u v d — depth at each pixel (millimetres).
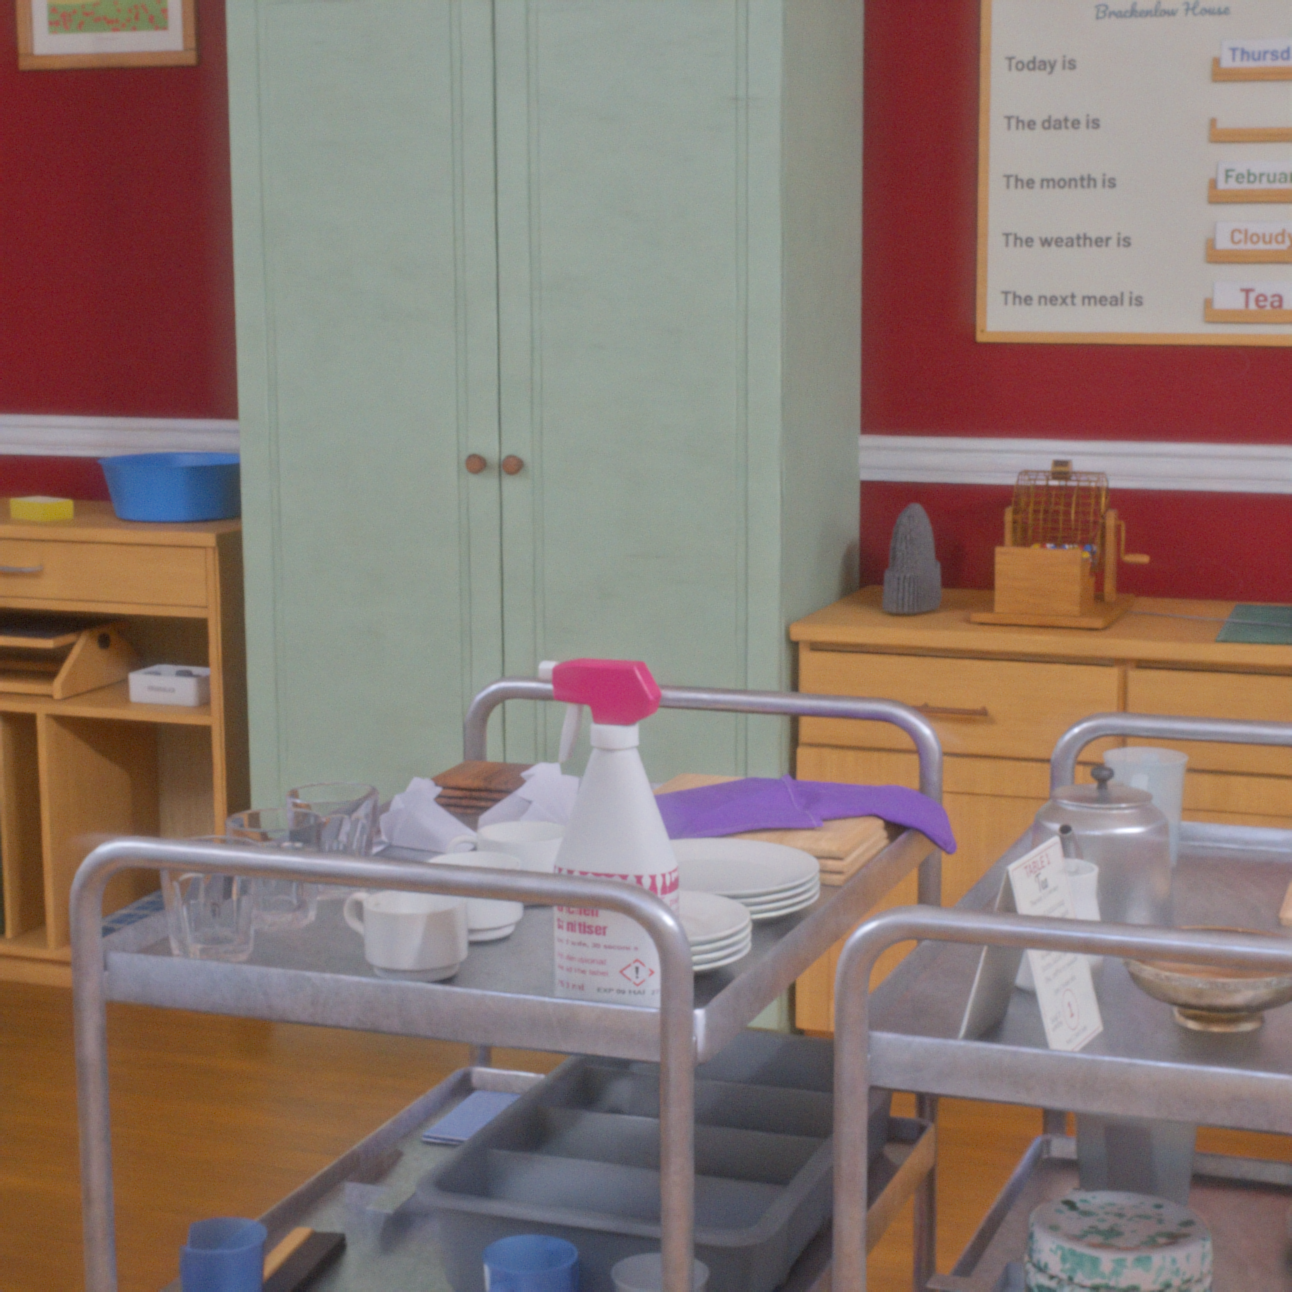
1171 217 4401
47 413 5248
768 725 4292
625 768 1922
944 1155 4071
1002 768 4186
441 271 4369
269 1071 4490
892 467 4638
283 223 4456
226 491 4855
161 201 5083
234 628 4765
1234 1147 4100
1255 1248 2353
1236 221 4359
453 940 2046
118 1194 3926
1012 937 1778
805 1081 2637
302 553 4544
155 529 4740
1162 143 4387
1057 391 4533
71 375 5215
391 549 4483
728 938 2062
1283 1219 2421
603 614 4365
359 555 4506
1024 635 4122
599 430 4315
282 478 4535
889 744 4245
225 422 5086
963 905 2201
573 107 4242
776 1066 2647
